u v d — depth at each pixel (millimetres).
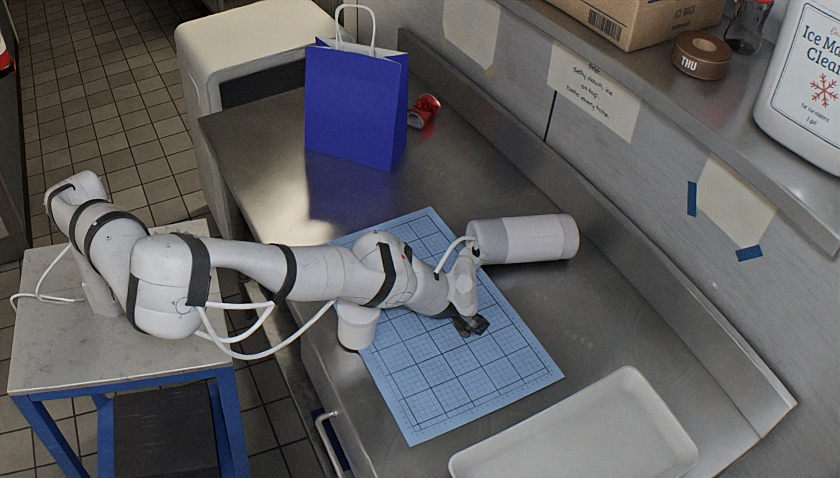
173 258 630
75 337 1184
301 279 686
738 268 667
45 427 1200
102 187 1047
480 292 992
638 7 566
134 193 2795
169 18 4167
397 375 918
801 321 547
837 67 341
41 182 3024
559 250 959
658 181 821
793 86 395
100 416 1786
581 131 996
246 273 686
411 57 1549
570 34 665
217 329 1121
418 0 1470
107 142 3165
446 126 1367
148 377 1084
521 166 1184
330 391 959
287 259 684
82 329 1196
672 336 796
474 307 778
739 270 666
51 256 1383
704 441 647
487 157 1252
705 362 728
